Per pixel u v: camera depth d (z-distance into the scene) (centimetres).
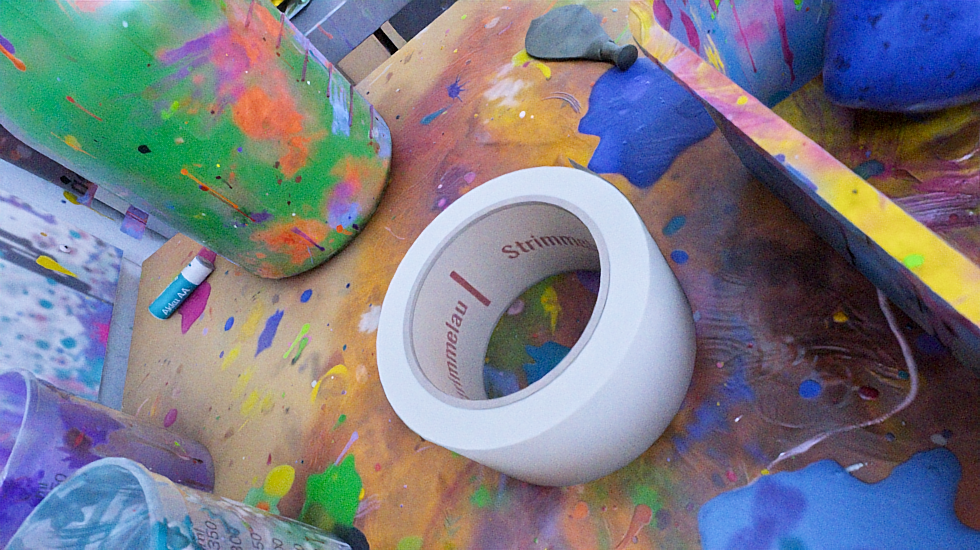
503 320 24.3
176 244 44.8
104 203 48.9
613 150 25.5
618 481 18.7
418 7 100.7
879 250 10.9
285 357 31.0
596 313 16.1
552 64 30.7
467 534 20.6
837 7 16.7
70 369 37.0
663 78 26.0
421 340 20.2
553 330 22.8
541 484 19.7
